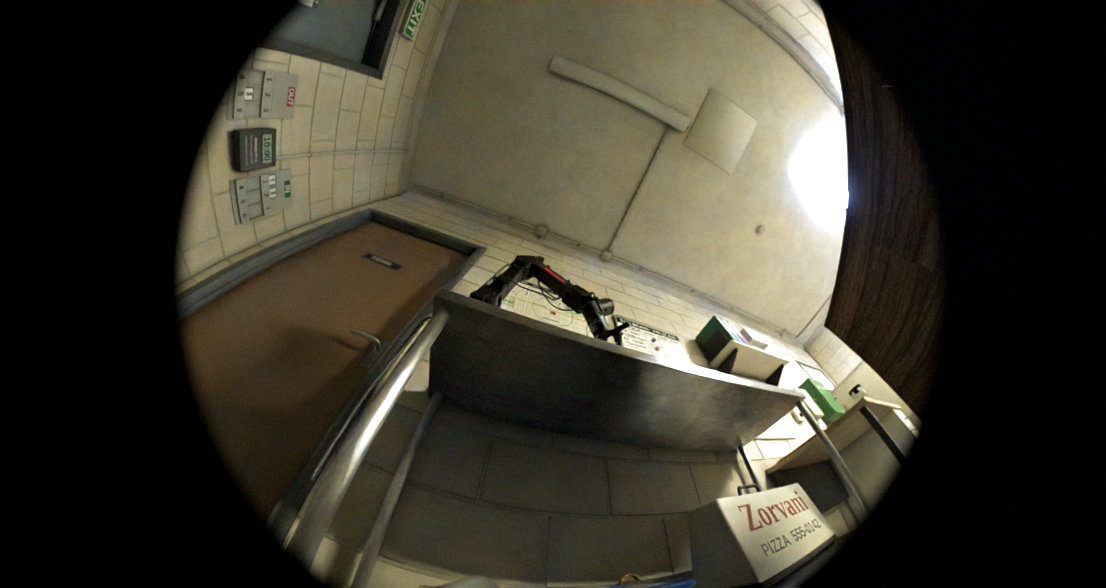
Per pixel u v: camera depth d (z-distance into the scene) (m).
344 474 0.178
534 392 0.631
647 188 2.048
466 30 1.393
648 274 2.472
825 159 1.712
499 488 0.532
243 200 0.612
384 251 1.340
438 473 0.504
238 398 0.369
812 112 1.507
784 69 1.360
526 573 0.361
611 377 0.593
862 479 0.625
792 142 1.696
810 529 0.319
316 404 0.525
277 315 0.659
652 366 0.573
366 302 0.961
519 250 1.953
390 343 0.853
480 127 1.818
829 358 2.531
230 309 0.531
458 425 0.646
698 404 0.665
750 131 1.703
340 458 0.188
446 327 0.525
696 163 1.909
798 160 1.772
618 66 1.555
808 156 1.733
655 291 2.373
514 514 0.484
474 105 1.724
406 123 1.665
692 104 1.661
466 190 2.089
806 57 1.216
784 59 1.310
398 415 0.587
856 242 0.517
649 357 0.581
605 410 0.671
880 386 1.171
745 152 1.812
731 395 0.649
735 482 0.733
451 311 0.496
